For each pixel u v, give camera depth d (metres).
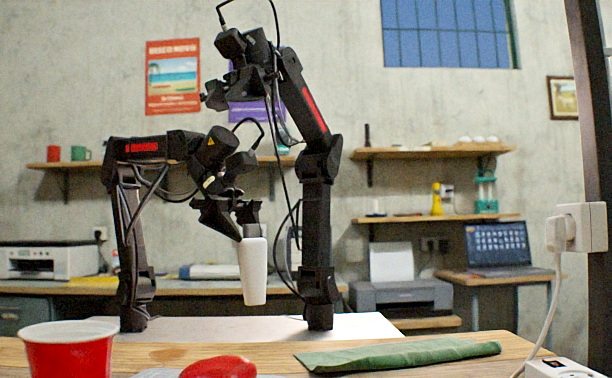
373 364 0.680
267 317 1.233
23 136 2.510
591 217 0.581
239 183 2.512
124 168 1.109
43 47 2.553
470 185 2.534
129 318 1.049
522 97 2.580
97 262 2.370
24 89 2.531
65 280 2.057
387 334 1.001
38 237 2.467
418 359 0.695
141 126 2.526
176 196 2.500
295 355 0.776
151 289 1.070
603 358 0.580
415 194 2.524
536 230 2.521
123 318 1.052
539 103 2.580
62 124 2.519
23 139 2.508
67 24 2.566
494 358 0.707
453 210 2.521
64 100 2.530
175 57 2.559
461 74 2.583
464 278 2.070
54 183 2.492
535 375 0.523
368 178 2.522
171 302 2.454
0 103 2.522
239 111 2.541
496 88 2.581
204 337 1.009
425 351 0.709
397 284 2.199
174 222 2.489
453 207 2.523
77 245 2.142
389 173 2.531
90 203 2.488
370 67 2.576
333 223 2.504
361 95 2.562
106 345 0.429
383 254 2.397
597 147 0.603
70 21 2.568
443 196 2.486
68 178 2.496
